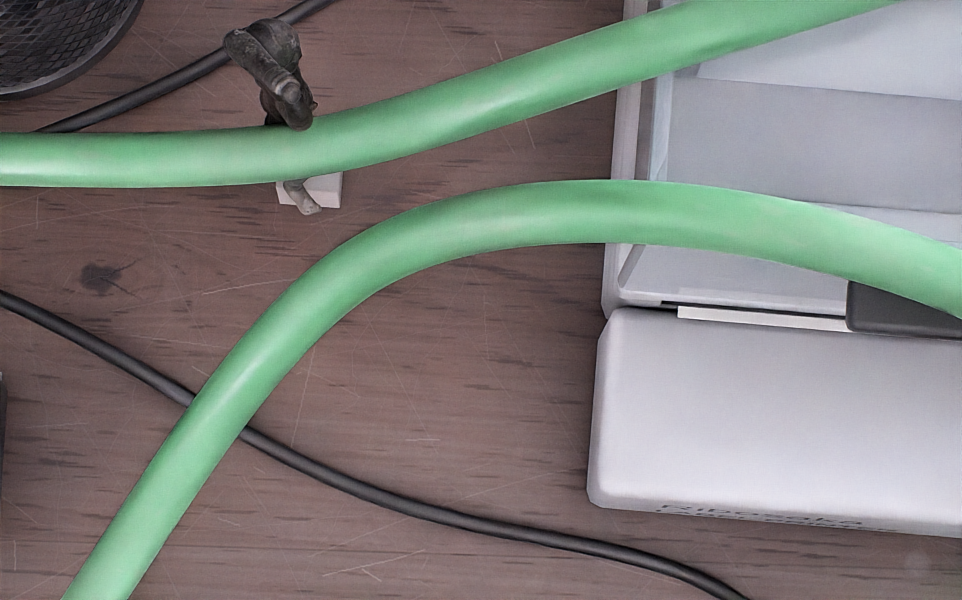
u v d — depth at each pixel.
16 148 0.604
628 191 0.514
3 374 0.646
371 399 0.647
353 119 0.553
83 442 0.644
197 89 0.658
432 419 0.647
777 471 0.606
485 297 0.652
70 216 0.652
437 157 0.657
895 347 0.612
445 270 0.653
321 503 0.643
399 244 0.539
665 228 0.511
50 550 0.639
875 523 0.620
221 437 0.581
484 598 0.640
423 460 0.645
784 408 0.609
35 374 0.646
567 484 0.645
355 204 0.655
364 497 0.640
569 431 0.647
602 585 0.641
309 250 0.653
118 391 0.646
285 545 0.641
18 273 0.650
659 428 0.607
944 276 0.512
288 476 0.644
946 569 0.644
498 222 0.525
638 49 0.518
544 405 0.648
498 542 0.642
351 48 0.661
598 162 0.658
